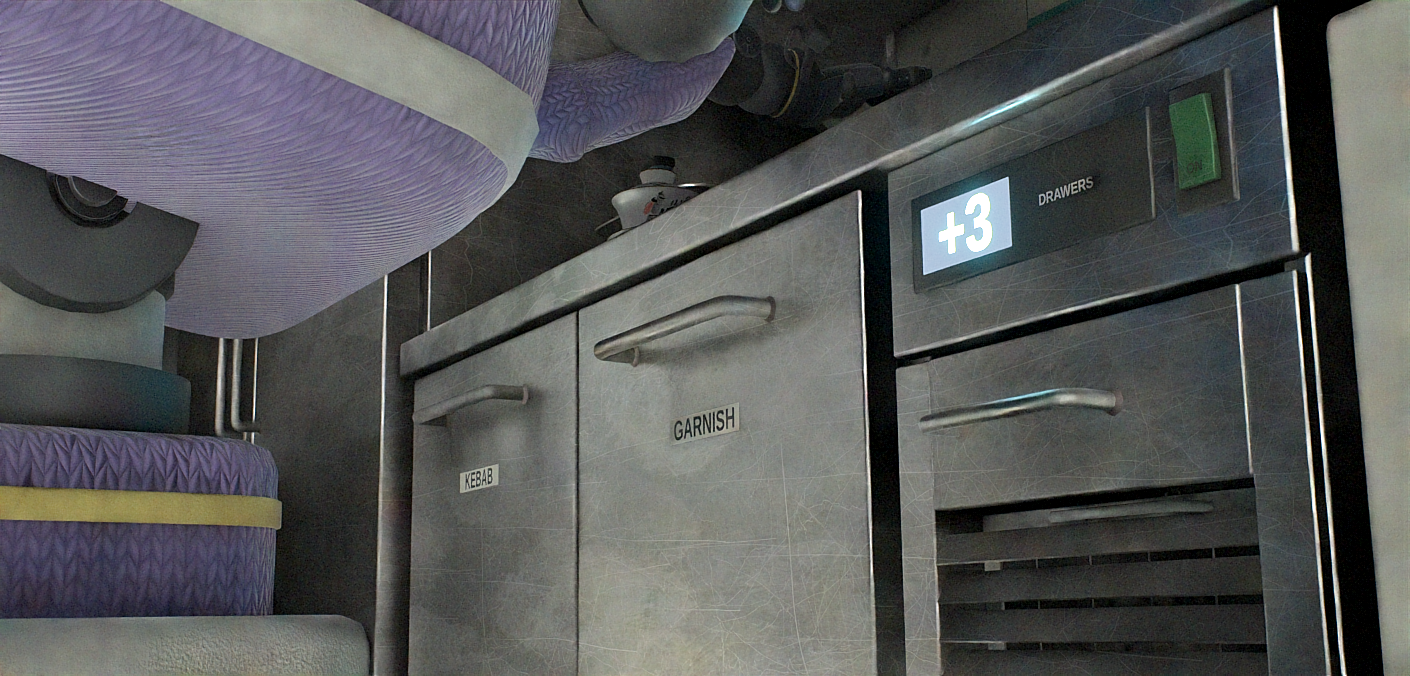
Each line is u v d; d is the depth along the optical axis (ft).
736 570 3.637
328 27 1.833
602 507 4.295
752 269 3.681
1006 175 2.901
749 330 3.672
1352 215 2.258
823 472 3.350
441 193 2.018
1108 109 2.689
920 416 3.088
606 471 4.291
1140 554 2.858
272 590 2.105
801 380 3.456
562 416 4.580
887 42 7.147
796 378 3.475
